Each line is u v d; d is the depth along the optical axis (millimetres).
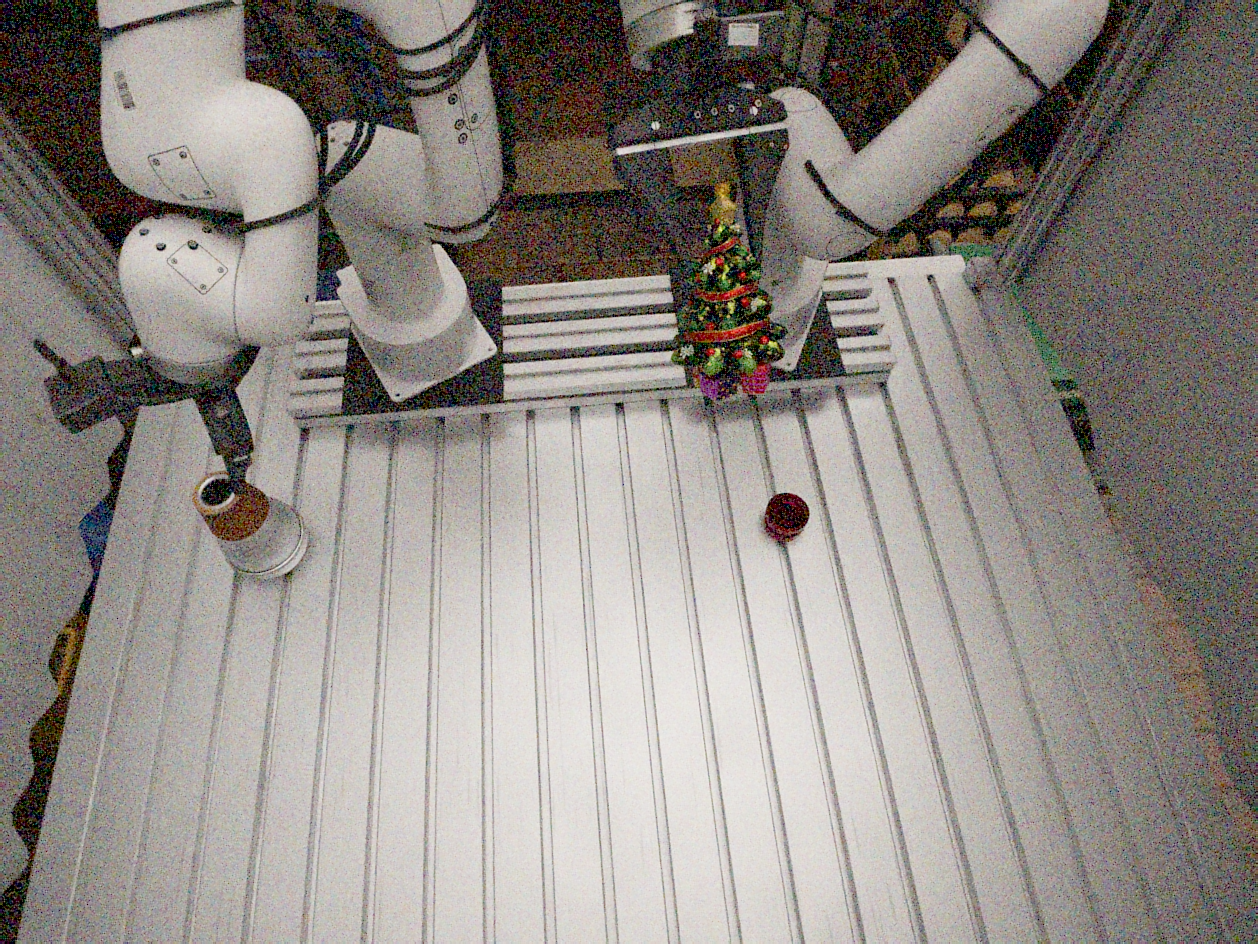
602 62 2592
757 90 556
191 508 846
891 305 972
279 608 791
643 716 736
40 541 736
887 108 2041
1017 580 797
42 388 773
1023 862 677
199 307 513
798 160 631
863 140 2033
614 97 2499
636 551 830
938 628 774
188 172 469
